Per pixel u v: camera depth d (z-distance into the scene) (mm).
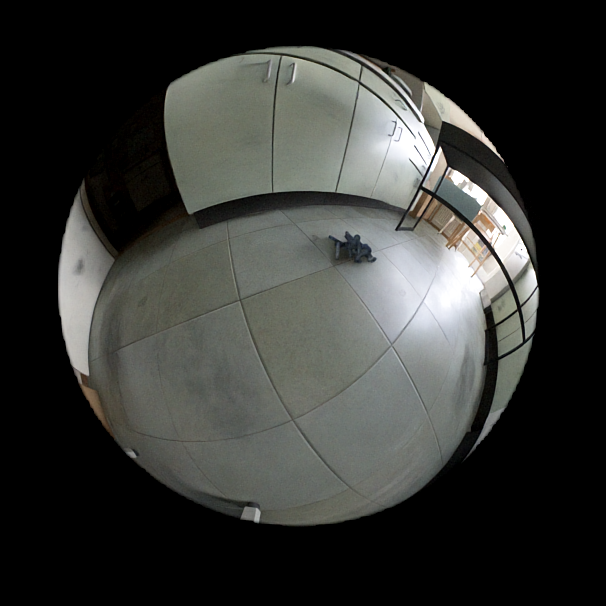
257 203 449
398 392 145
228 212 414
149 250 314
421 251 499
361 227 496
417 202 929
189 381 131
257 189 348
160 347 147
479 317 263
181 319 194
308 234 398
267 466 61
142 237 387
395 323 238
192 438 62
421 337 215
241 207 428
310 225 438
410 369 171
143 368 103
